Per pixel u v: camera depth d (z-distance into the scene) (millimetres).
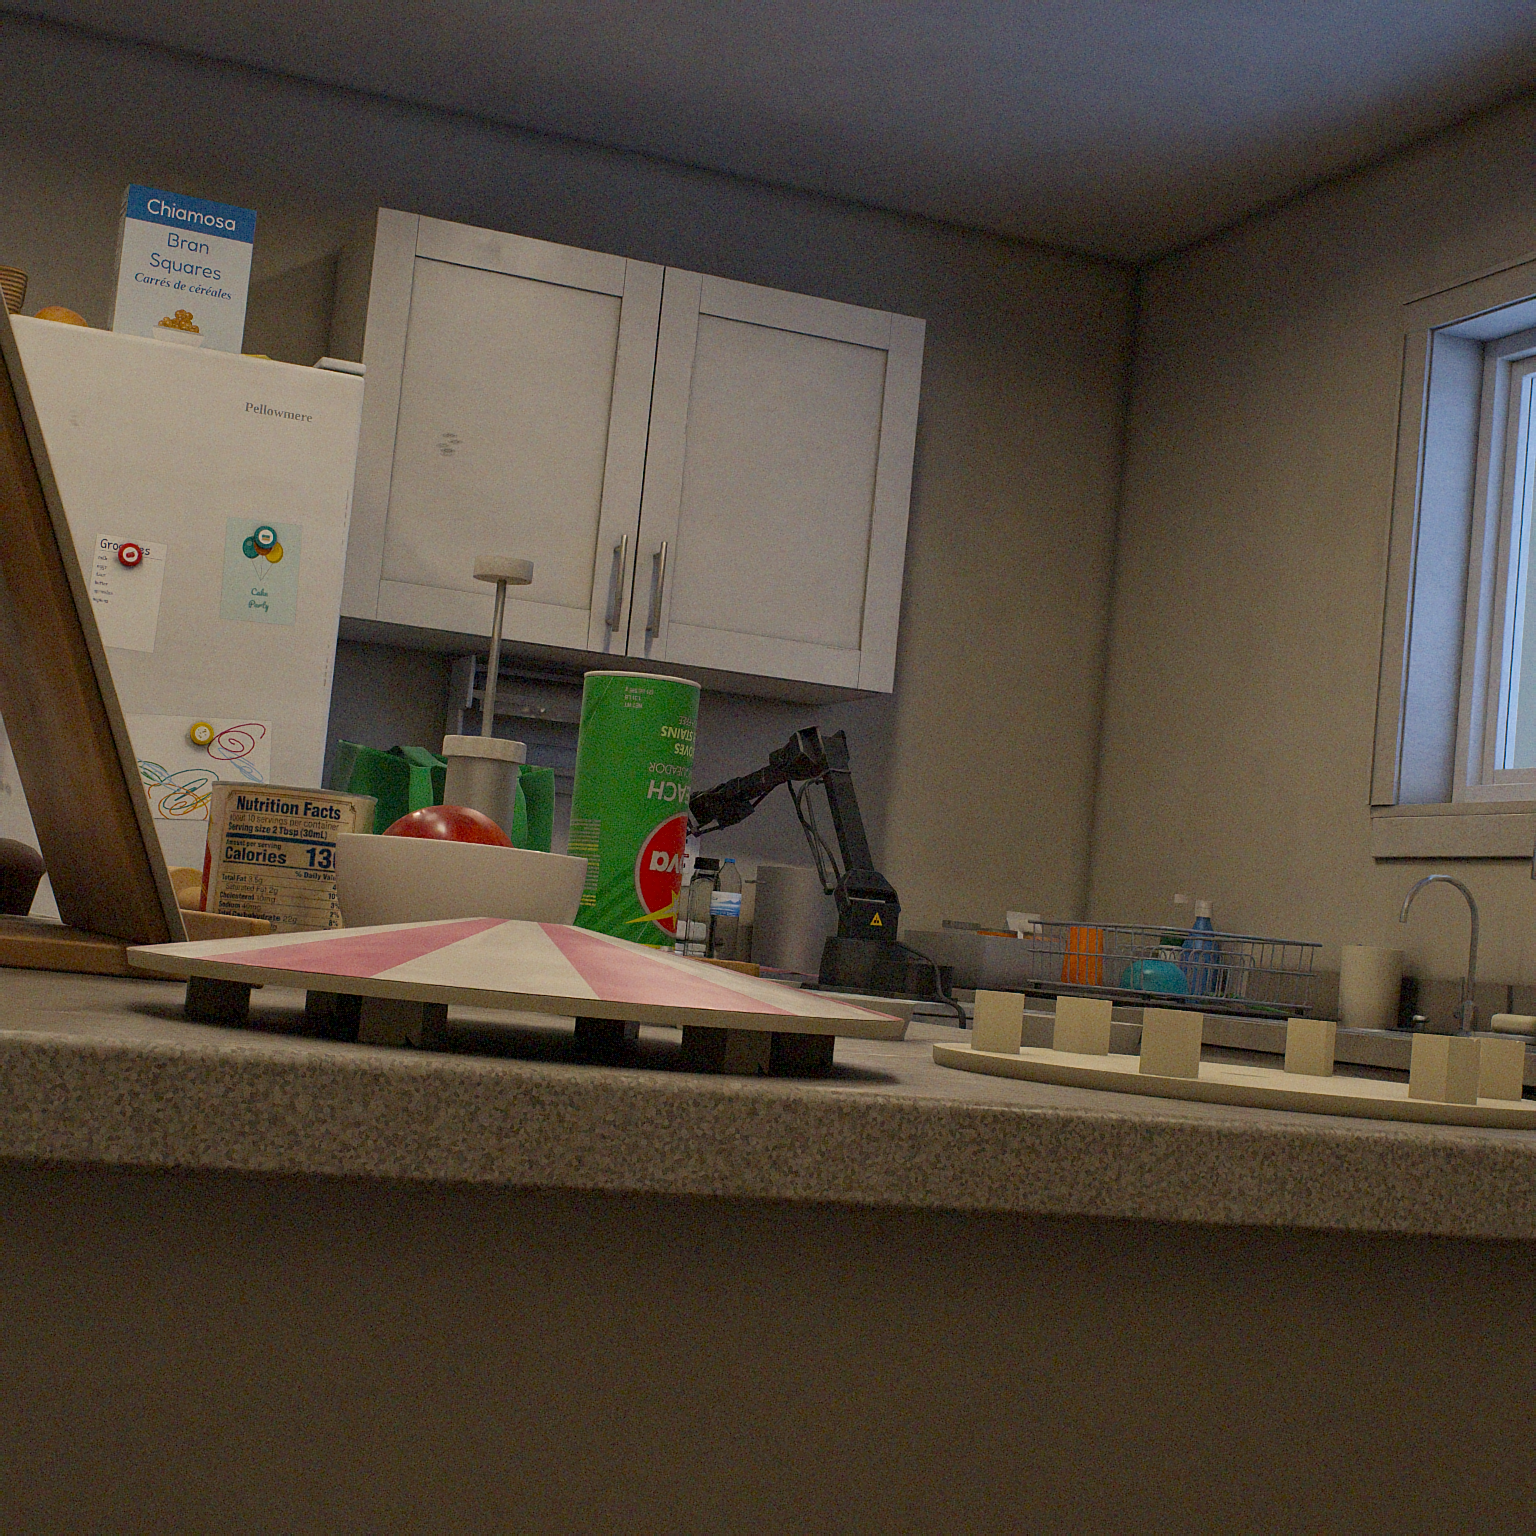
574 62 4084
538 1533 590
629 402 4158
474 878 990
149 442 3456
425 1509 580
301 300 4280
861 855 3632
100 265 4150
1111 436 4899
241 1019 649
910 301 4736
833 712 4645
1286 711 4249
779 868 4373
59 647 889
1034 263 4844
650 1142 562
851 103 4154
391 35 4040
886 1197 584
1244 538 4443
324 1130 533
